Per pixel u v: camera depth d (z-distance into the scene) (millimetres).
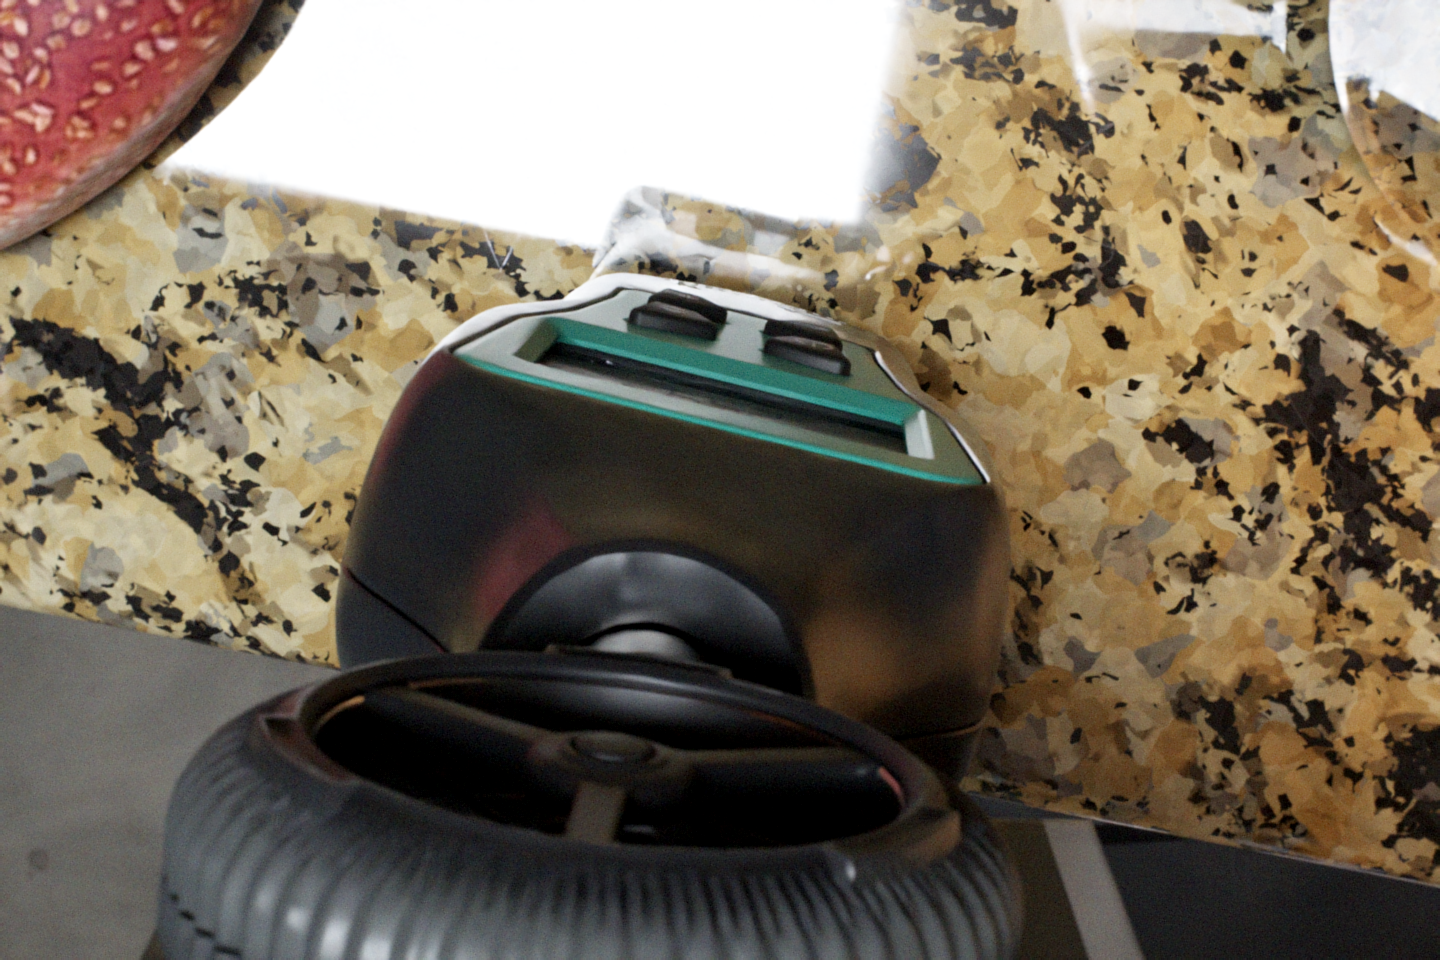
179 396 283
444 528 173
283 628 288
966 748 183
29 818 1256
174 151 278
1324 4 271
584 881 110
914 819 122
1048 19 272
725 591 159
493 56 275
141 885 1261
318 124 277
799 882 114
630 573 159
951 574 177
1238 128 274
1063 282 277
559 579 159
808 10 273
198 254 280
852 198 276
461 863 111
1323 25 271
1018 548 283
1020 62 273
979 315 278
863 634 169
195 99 270
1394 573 282
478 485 172
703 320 223
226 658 1237
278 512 285
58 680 1242
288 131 277
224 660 1238
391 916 109
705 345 218
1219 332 278
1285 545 282
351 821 114
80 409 284
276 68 276
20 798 1255
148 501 285
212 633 289
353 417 283
